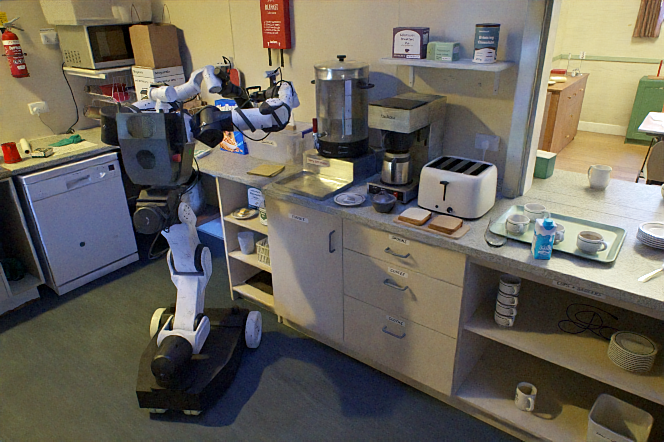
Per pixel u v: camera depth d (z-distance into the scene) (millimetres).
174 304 2649
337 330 2499
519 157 2151
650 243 1758
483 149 2264
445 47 2091
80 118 3604
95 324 2911
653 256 1725
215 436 2148
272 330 2821
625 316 2059
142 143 1905
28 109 3310
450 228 1884
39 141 3335
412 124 2045
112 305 3088
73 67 3366
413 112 2026
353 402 2309
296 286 2578
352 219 2135
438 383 2196
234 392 2385
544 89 2109
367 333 2368
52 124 3457
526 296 2210
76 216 3138
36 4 3196
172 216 2023
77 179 3114
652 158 3577
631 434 1945
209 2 3061
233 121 2022
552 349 1881
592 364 1801
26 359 2639
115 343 2746
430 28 2250
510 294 1936
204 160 2862
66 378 2499
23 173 2889
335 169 2456
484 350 2438
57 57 3376
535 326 2012
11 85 3194
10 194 2870
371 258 2175
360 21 2459
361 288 2282
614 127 6412
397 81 2452
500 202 2196
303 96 2863
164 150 1911
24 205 2975
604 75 6286
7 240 3238
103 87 3481
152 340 2498
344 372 2494
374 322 2310
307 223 2351
